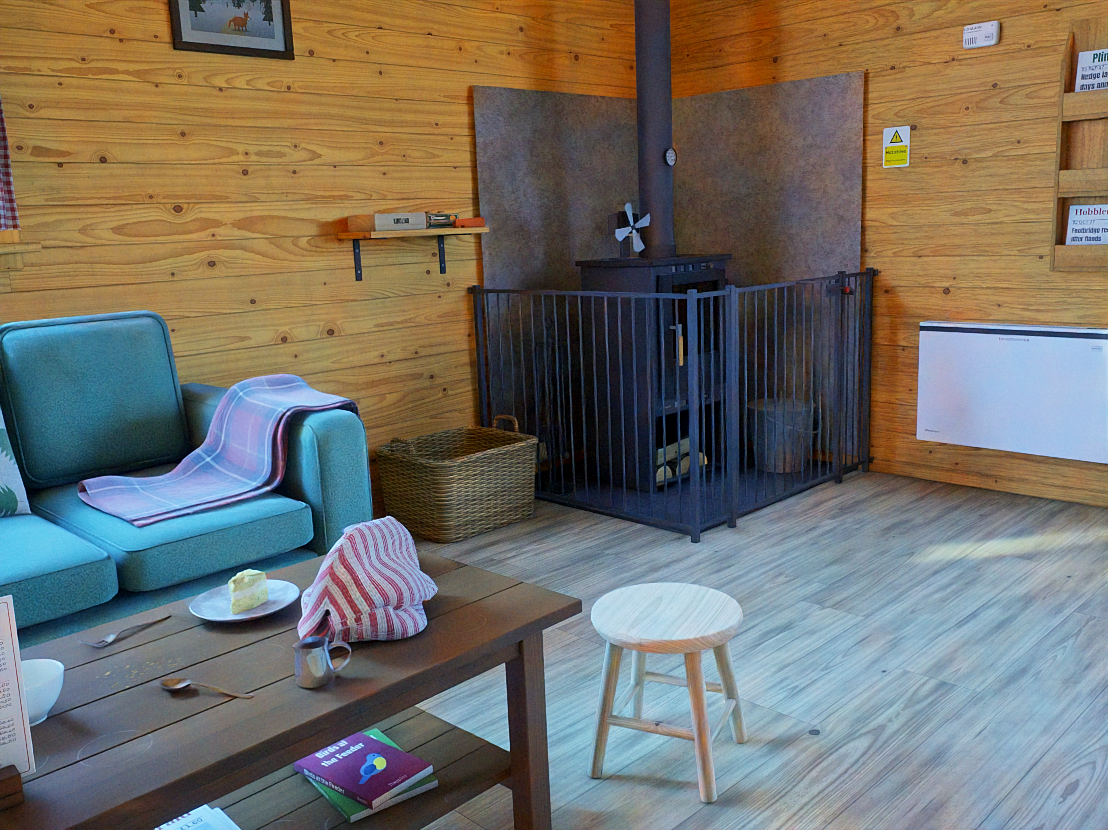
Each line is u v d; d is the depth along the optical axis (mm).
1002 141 3321
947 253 3515
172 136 2828
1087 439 3199
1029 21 3201
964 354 3437
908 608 2523
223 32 2893
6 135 2472
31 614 1786
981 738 1894
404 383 3502
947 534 3078
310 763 1573
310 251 3181
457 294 3627
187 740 1153
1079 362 3177
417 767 1548
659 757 1876
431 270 3532
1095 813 1648
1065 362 3207
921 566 2814
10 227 2528
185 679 1292
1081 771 1771
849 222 3730
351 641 1400
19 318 2598
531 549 3105
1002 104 3301
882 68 3570
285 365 3162
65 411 2352
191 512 2072
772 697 2090
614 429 3712
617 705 1879
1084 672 2141
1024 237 3322
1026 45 3219
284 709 1218
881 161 3631
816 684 2139
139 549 1927
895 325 3698
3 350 2298
